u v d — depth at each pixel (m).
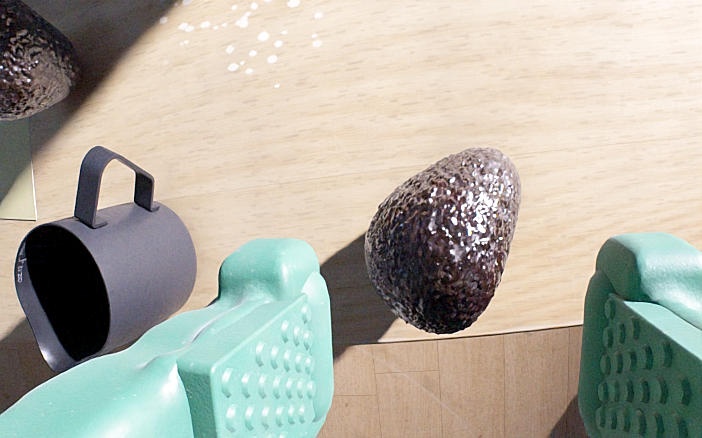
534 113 0.232
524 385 1.142
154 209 0.254
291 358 0.063
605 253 0.064
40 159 0.301
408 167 0.250
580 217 0.235
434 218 0.182
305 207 0.265
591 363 0.063
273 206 0.269
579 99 0.226
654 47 0.214
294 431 0.064
